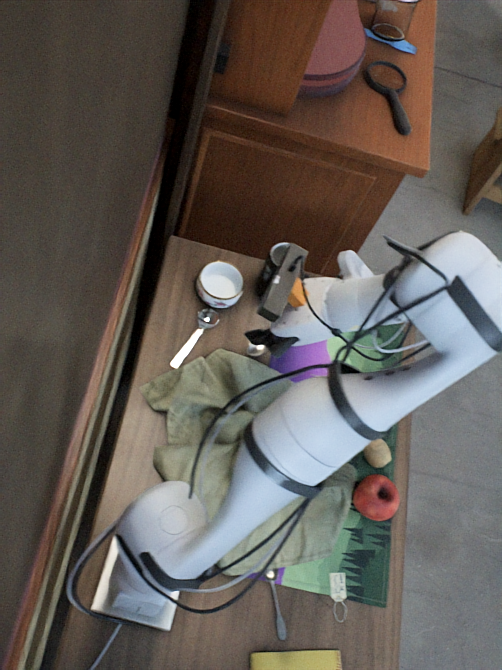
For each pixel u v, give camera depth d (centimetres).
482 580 202.4
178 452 120.4
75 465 102.7
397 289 67.0
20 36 26.0
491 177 249.4
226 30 124.9
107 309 101.2
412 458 215.3
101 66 44.6
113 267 92.9
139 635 107.7
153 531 81.5
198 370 129.2
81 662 104.3
